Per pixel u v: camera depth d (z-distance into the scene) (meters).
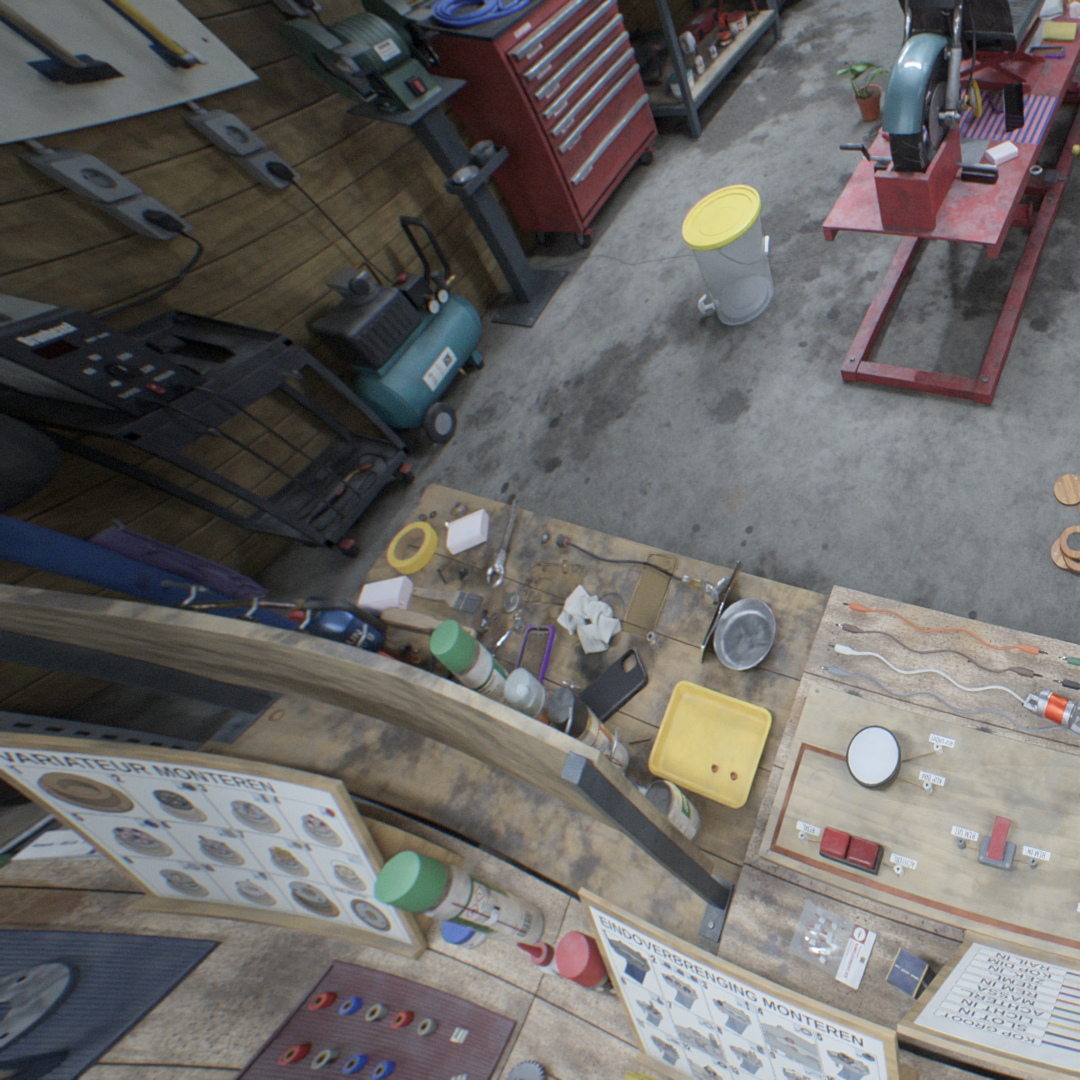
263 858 1.047
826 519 2.593
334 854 1.008
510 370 3.000
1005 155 2.642
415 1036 1.034
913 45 2.236
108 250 2.176
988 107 2.848
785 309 3.072
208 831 1.032
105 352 1.987
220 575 2.123
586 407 2.868
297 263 2.471
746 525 2.585
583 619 1.376
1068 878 1.181
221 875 1.085
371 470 2.572
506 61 2.622
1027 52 3.068
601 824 1.242
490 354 3.058
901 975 1.050
